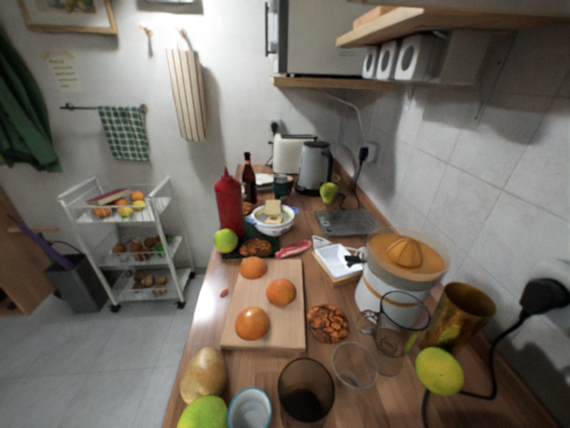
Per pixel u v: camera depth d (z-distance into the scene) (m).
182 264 1.758
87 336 1.408
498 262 0.435
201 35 1.090
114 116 1.182
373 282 0.483
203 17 1.058
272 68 1.182
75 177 1.383
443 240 0.570
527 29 0.379
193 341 0.477
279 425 0.367
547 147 0.356
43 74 1.116
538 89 0.366
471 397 0.406
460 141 0.514
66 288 1.408
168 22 1.056
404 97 0.716
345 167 1.265
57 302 1.607
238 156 1.401
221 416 0.327
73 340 1.385
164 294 1.526
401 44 0.479
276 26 0.800
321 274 0.649
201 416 0.317
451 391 0.375
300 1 0.687
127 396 1.155
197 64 1.085
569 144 0.330
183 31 1.054
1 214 1.369
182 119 1.189
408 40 0.434
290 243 0.765
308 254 0.720
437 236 0.590
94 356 1.311
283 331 0.484
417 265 0.457
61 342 1.373
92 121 1.237
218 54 1.133
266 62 1.167
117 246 1.416
